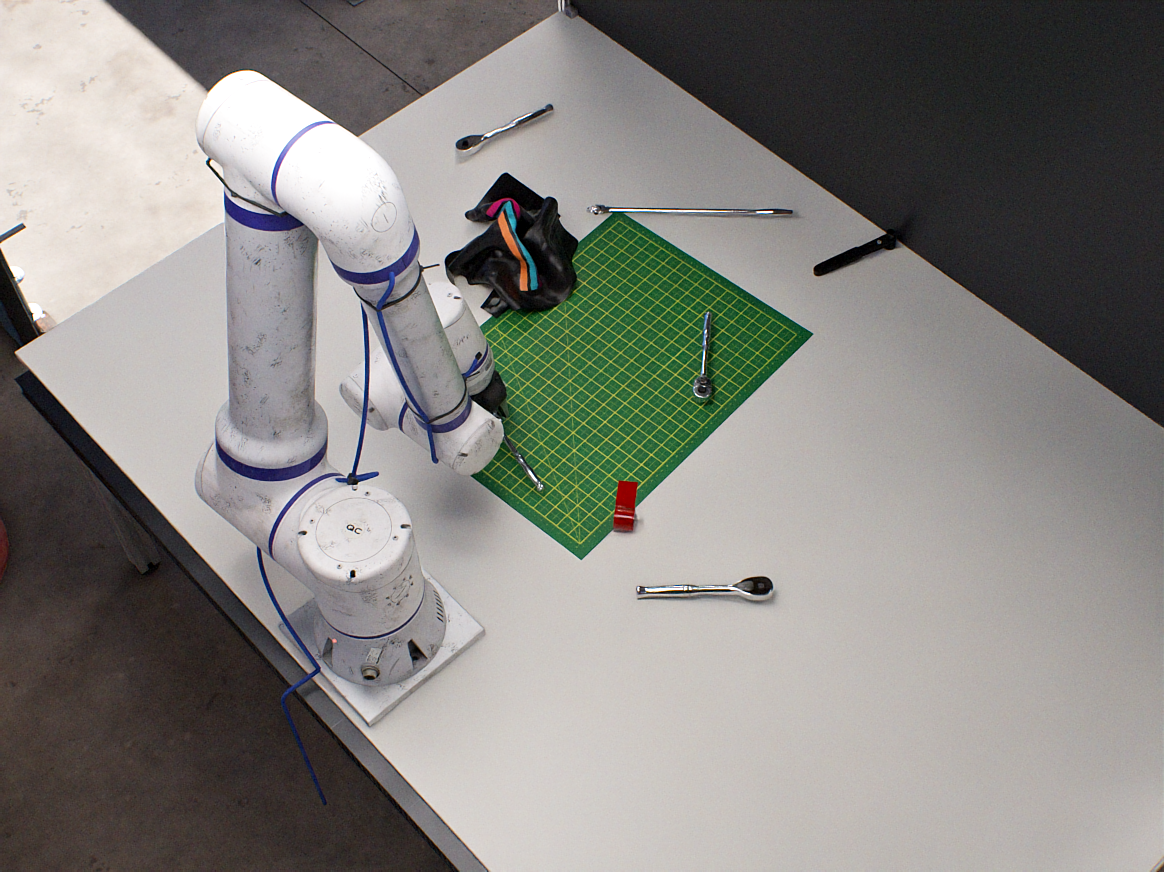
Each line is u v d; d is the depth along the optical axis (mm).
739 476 2587
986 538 2507
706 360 2695
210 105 1882
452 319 2377
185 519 2568
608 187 2965
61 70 4277
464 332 2409
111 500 3120
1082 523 2518
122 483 2615
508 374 2716
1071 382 2678
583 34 3209
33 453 3554
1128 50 2211
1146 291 2463
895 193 2795
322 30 4341
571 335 2761
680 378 2701
